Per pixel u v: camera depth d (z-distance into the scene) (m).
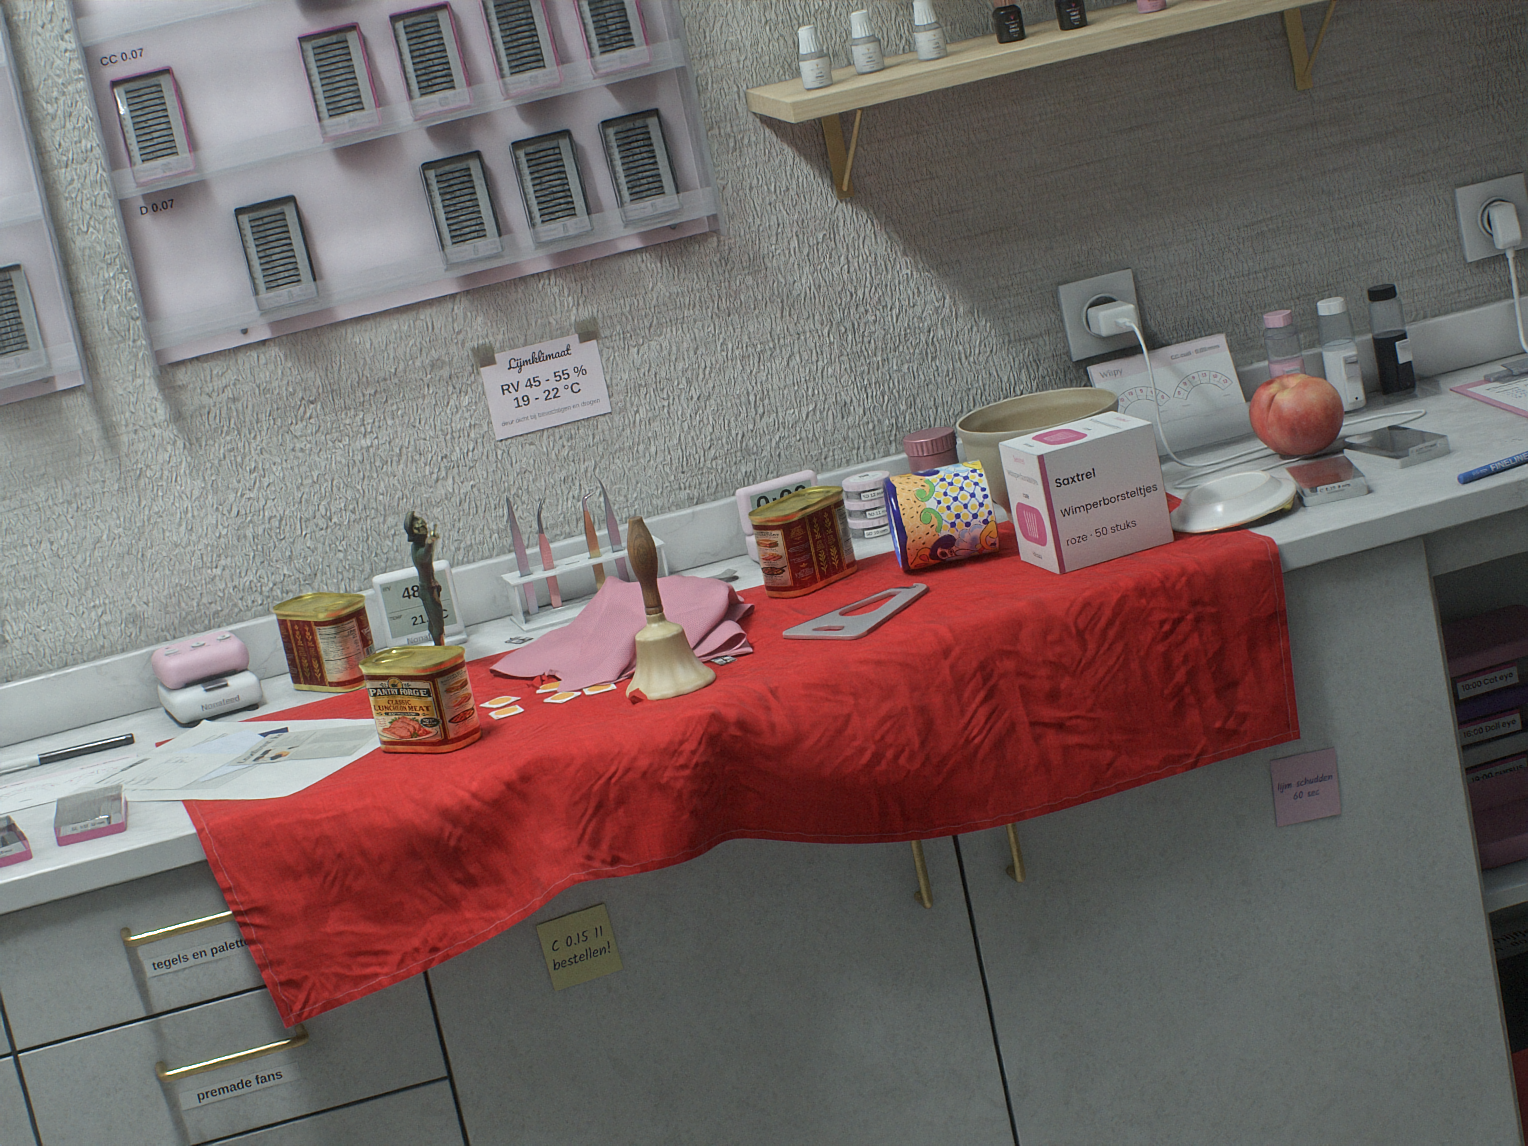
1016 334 4.108
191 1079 3.523
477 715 3.568
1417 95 4.172
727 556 4.056
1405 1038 3.818
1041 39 3.903
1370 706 3.745
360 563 3.979
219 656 3.853
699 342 4.025
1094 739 3.642
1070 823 3.690
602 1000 3.606
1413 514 3.709
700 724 3.497
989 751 3.604
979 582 3.756
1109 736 3.647
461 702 3.547
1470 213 4.200
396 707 3.561
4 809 3.668
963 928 3.682
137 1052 3.507
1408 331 4.199
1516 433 3.900
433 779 3.493
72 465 3.889
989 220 4.079
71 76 3.821
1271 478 3.789
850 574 3.886
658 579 3.840
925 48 3.908
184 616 3.944
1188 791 3.714
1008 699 3.613
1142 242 4.124
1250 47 4.116
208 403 3.912
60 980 3.478
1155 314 4.142
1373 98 4.160
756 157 4.006
